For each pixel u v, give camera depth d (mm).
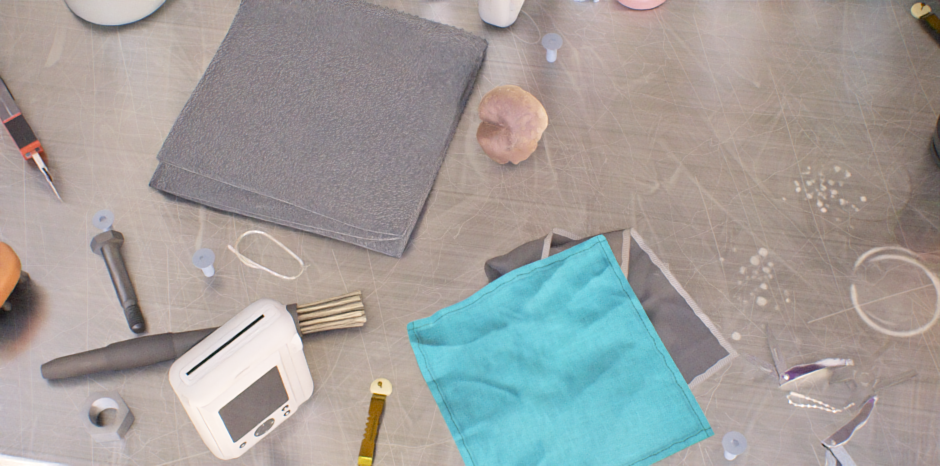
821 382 943
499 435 924
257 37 1077
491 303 968
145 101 1069
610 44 1080
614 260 982
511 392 929
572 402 930
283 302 984
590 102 1055
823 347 955
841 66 1064
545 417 924
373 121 1039
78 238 1014
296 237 1008
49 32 1103
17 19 1110
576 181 1023
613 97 1057
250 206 1010
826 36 1077
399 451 929
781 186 1016
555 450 917
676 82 1061
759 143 1033
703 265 987
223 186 1018
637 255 990
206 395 828
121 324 980
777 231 998
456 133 1046
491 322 962
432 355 958
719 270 985
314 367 960
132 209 1024
